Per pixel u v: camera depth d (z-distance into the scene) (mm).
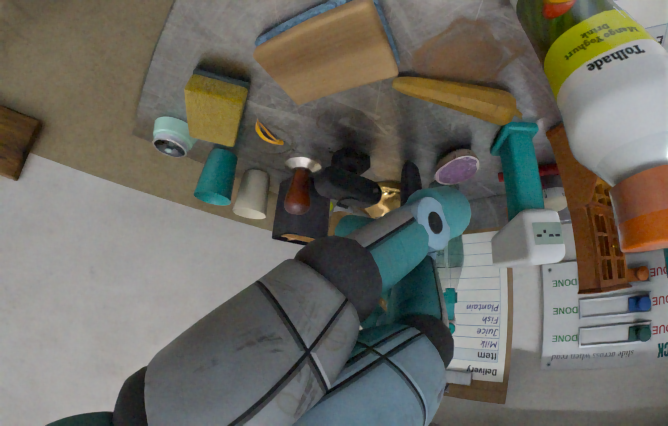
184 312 359
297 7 131
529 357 293
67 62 213
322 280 50
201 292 391
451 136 258
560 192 258
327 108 239
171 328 335
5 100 137
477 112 178
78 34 218
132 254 308
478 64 156
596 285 138
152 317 315
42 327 173
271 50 142
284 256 554
